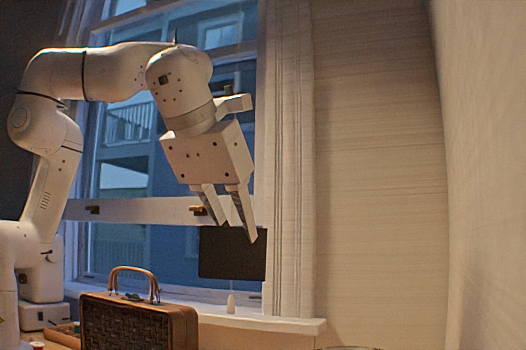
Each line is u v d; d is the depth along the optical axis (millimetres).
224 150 545
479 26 240
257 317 837
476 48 269
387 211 819
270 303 859
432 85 824
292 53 952
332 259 846
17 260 536
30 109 516
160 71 506
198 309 912
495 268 242
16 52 1531
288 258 866
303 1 963
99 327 647
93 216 1197
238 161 558
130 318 615
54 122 553
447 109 637
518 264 176
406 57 858
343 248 841
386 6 897
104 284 1255
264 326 805
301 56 937
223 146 542
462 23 319
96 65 515
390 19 887
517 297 172
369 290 802
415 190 803
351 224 844
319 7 966
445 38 504
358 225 838
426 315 744
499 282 224
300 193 881
